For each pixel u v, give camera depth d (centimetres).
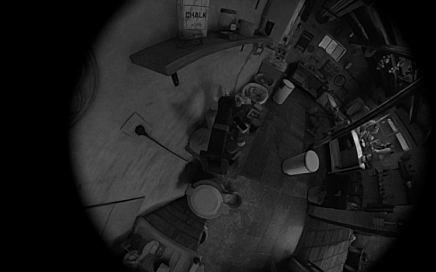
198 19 12.9
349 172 142.5
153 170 33.7
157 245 17.6
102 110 7.0
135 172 21.7
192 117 56.1
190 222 53.1
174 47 12.5
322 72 251.2
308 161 106.7
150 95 20.6
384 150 71.0
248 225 100.4
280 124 200.8
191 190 59.7
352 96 242.0
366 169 129.7
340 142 236.6
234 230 92.1
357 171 135.7
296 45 218.6
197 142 53.1
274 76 160.3
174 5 8.1
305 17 112.1
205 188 63.9
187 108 46.4
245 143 78.0
